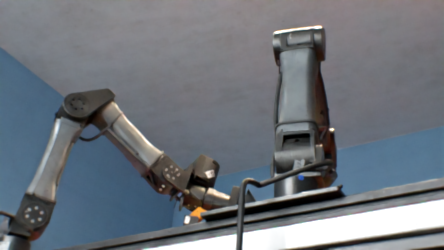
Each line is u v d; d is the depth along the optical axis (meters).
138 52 2.928
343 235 0.596
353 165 3.457
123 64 3.019
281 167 0.788
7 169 2.814
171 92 3.198
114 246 0.785
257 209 0.681
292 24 2.679
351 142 3.503
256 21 2.679
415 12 2.560
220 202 1.227
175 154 3.777
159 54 2.929
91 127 3.455
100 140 3.500
